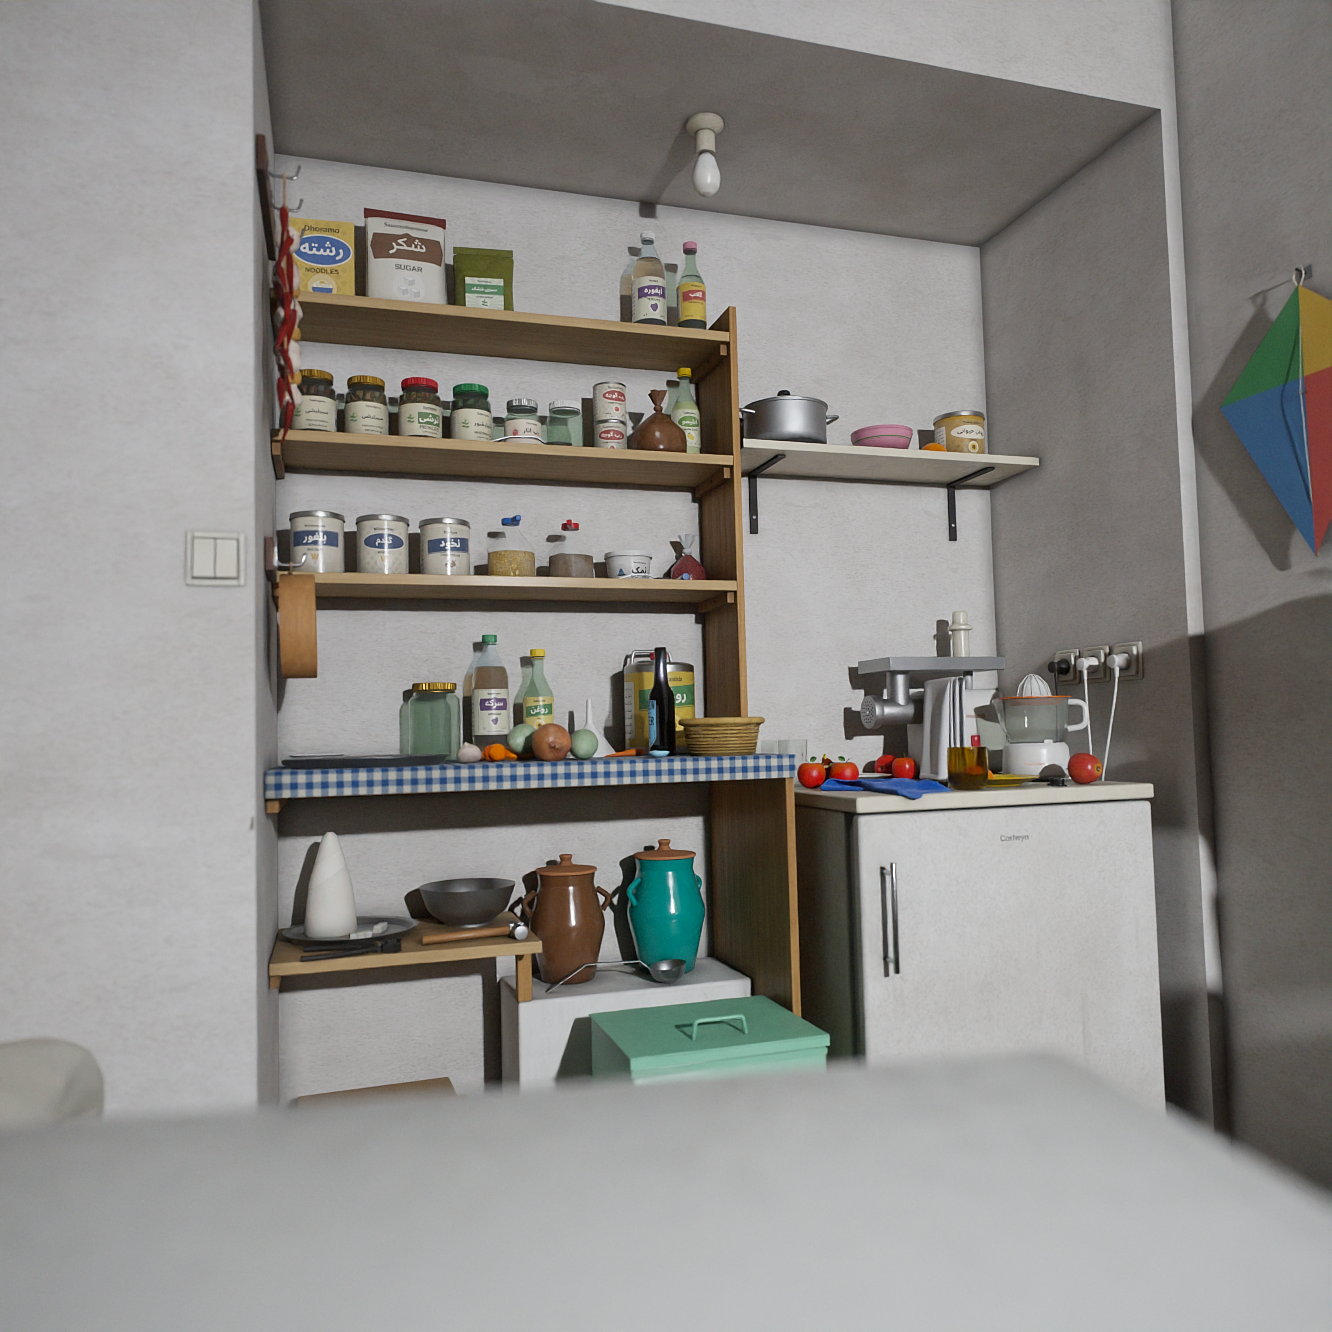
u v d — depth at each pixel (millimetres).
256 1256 425
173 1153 534
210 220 1619
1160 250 2202
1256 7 2017
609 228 2504
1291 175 1946
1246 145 2041
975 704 2483
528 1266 412
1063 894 2071
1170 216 2188
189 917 1553
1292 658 1952
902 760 2457
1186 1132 529
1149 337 2234
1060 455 2510
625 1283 397
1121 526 2317
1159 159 2203
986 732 2488
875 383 2696
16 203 1539
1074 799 2089
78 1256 429
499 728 2247
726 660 2377
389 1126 564
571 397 2451
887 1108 572
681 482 2475
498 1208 463
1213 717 2129
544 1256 419
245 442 1615
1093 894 2092
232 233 1628
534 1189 481
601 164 2359
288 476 2251
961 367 2777
